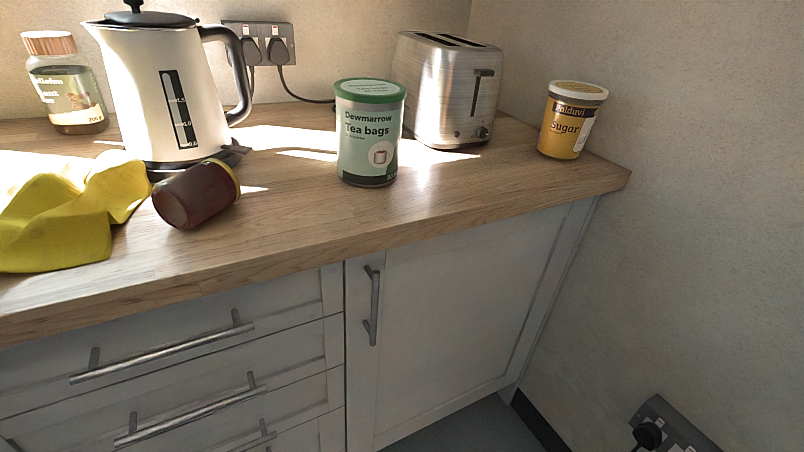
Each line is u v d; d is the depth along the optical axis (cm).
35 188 46.4
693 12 62.3
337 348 68.5
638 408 86.9
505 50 99.7
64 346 44.9
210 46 83.5
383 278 64.2
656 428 78.1
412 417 100.9
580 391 101.5
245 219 51.7
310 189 60.1
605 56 76.6
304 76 96.2
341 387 75.9
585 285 92.8
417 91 76.3
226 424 66.5
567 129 73.7
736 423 69.5
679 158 68.6
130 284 40.1
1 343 36.8
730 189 62.9
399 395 90.9
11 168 48.7
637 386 86.0
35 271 40.1
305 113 90.7
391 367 82.3
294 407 73.3
